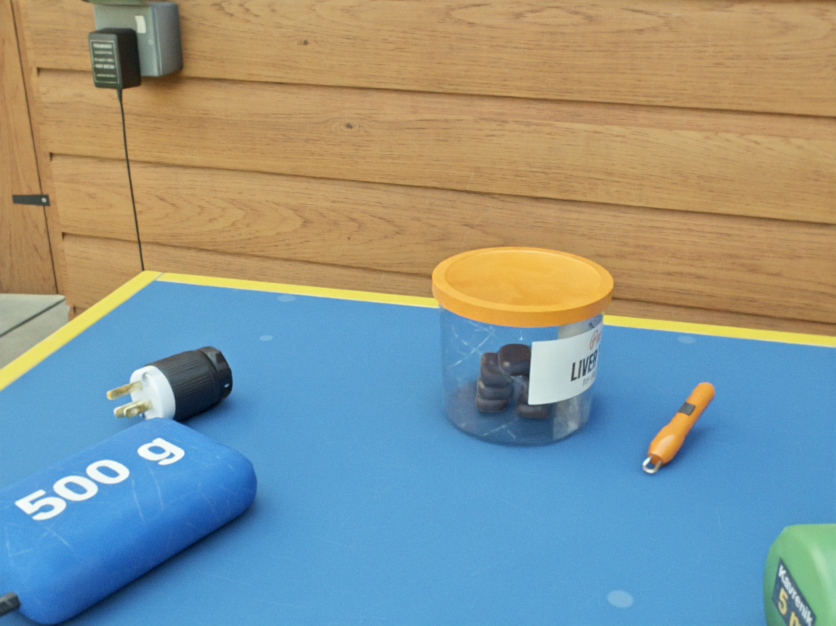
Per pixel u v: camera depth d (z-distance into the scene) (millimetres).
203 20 1227
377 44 1168
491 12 1112
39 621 412
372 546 474
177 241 1369
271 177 1287
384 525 490
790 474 535
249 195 1304
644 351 681
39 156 1737
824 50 1020
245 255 1349
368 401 612
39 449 557
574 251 1191
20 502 445
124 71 1187
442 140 1189
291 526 489
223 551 470
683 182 1118
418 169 1213
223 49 1234
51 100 1344
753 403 611
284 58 1212
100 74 1191
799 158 1068
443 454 553
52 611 408
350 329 714
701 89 1073
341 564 461
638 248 1164
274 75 1225
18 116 1710
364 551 470
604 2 1072
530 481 528
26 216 1785
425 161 1206
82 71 1318
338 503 508
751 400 614
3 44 1660
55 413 596
